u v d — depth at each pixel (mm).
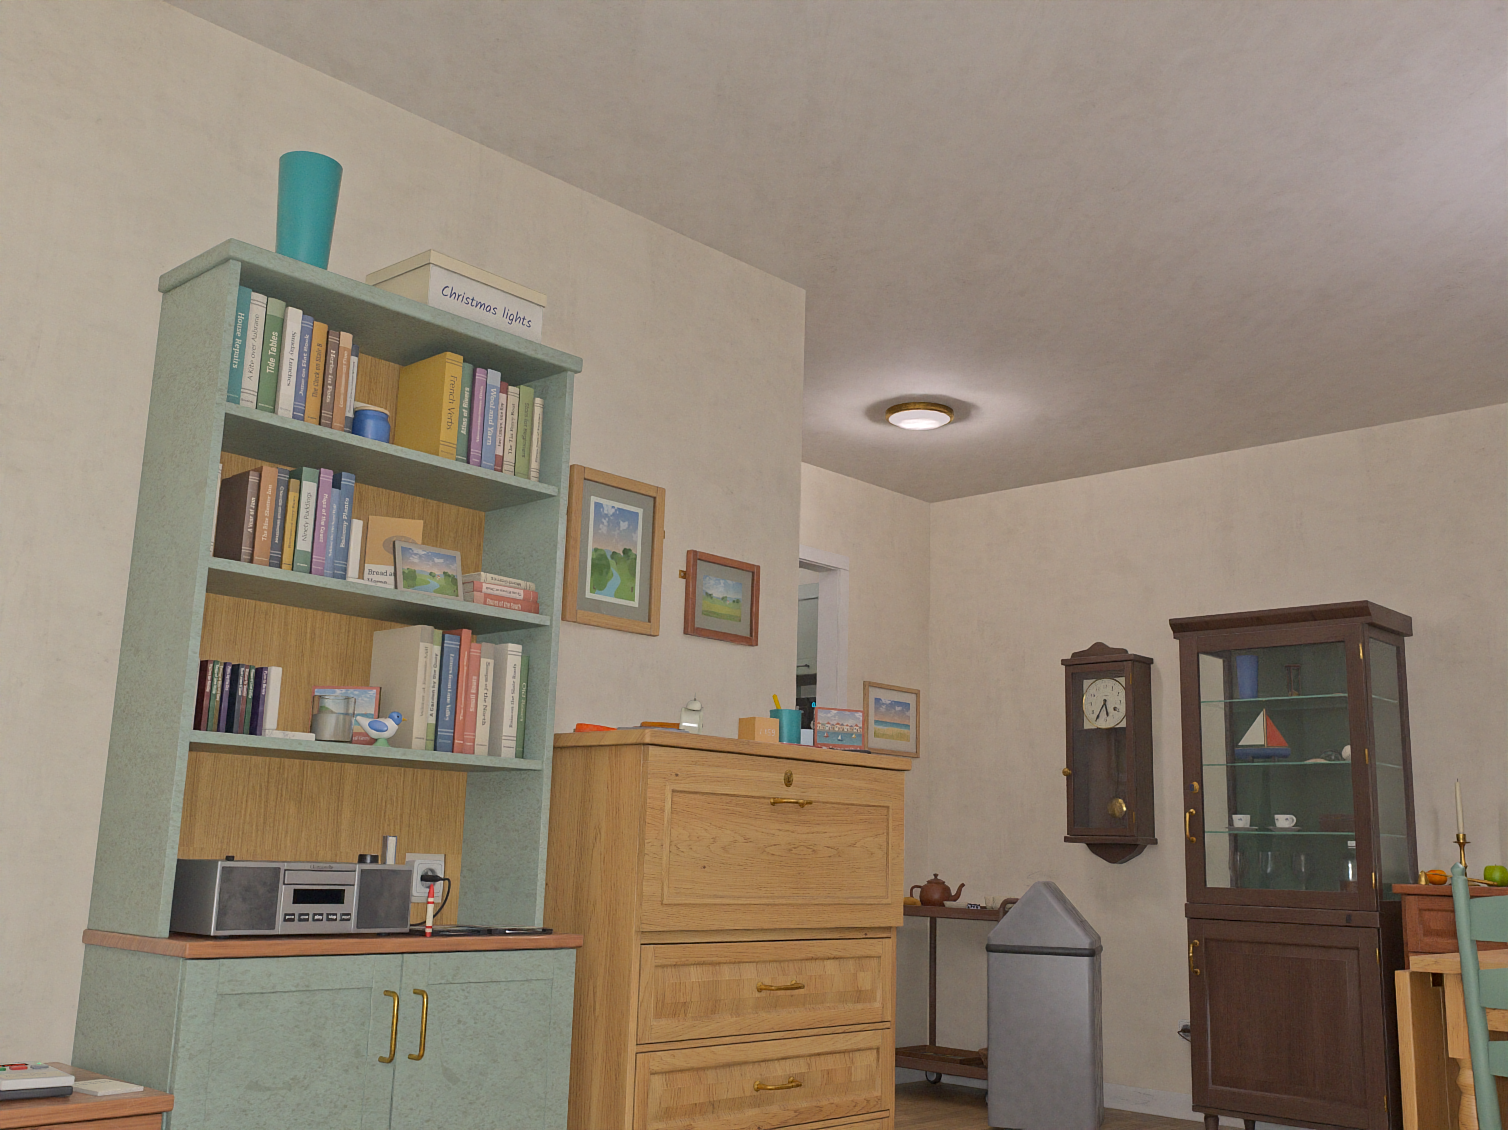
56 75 2729
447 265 2996
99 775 2636
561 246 3598
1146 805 5691
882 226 3831
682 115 3289
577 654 3483
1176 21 2866
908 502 6628
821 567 6158
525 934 2817
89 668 2646
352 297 2801
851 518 6313
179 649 2510
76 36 2766
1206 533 5779
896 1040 6121
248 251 2643
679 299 3882
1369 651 4920
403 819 3058
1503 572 5001
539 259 3541
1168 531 5894
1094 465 6035
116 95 2810
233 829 2785
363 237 3181
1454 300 4202
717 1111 3067
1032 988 5122
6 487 2578
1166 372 4883
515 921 2992
